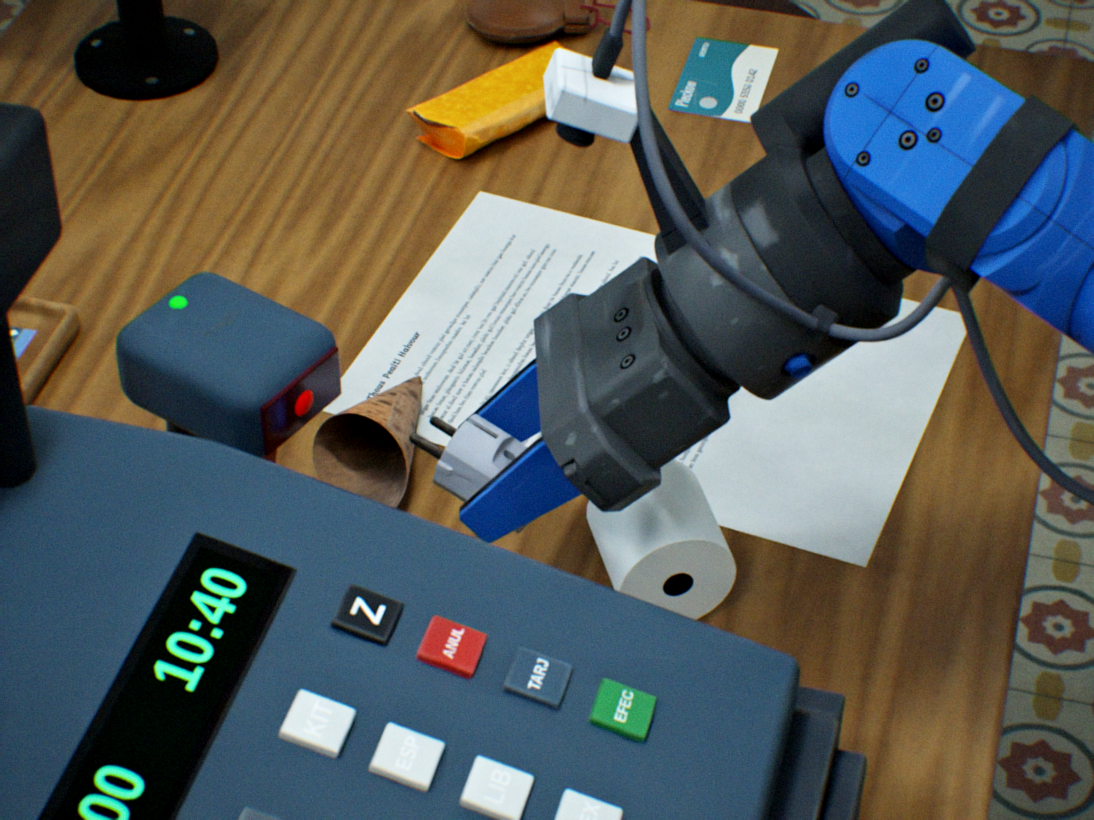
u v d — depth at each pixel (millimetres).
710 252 878
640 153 921
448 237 1296
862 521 1126
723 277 888
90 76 1405
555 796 811
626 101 908
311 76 1420
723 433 1174
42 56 1433
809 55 1446
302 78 1418
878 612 1081
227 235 1296
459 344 1225
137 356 950
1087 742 2257
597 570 1099
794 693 878
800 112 964
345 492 890
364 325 1237
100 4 1480
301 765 794
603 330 988
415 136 1372
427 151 1361
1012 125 861
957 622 1077
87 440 890
